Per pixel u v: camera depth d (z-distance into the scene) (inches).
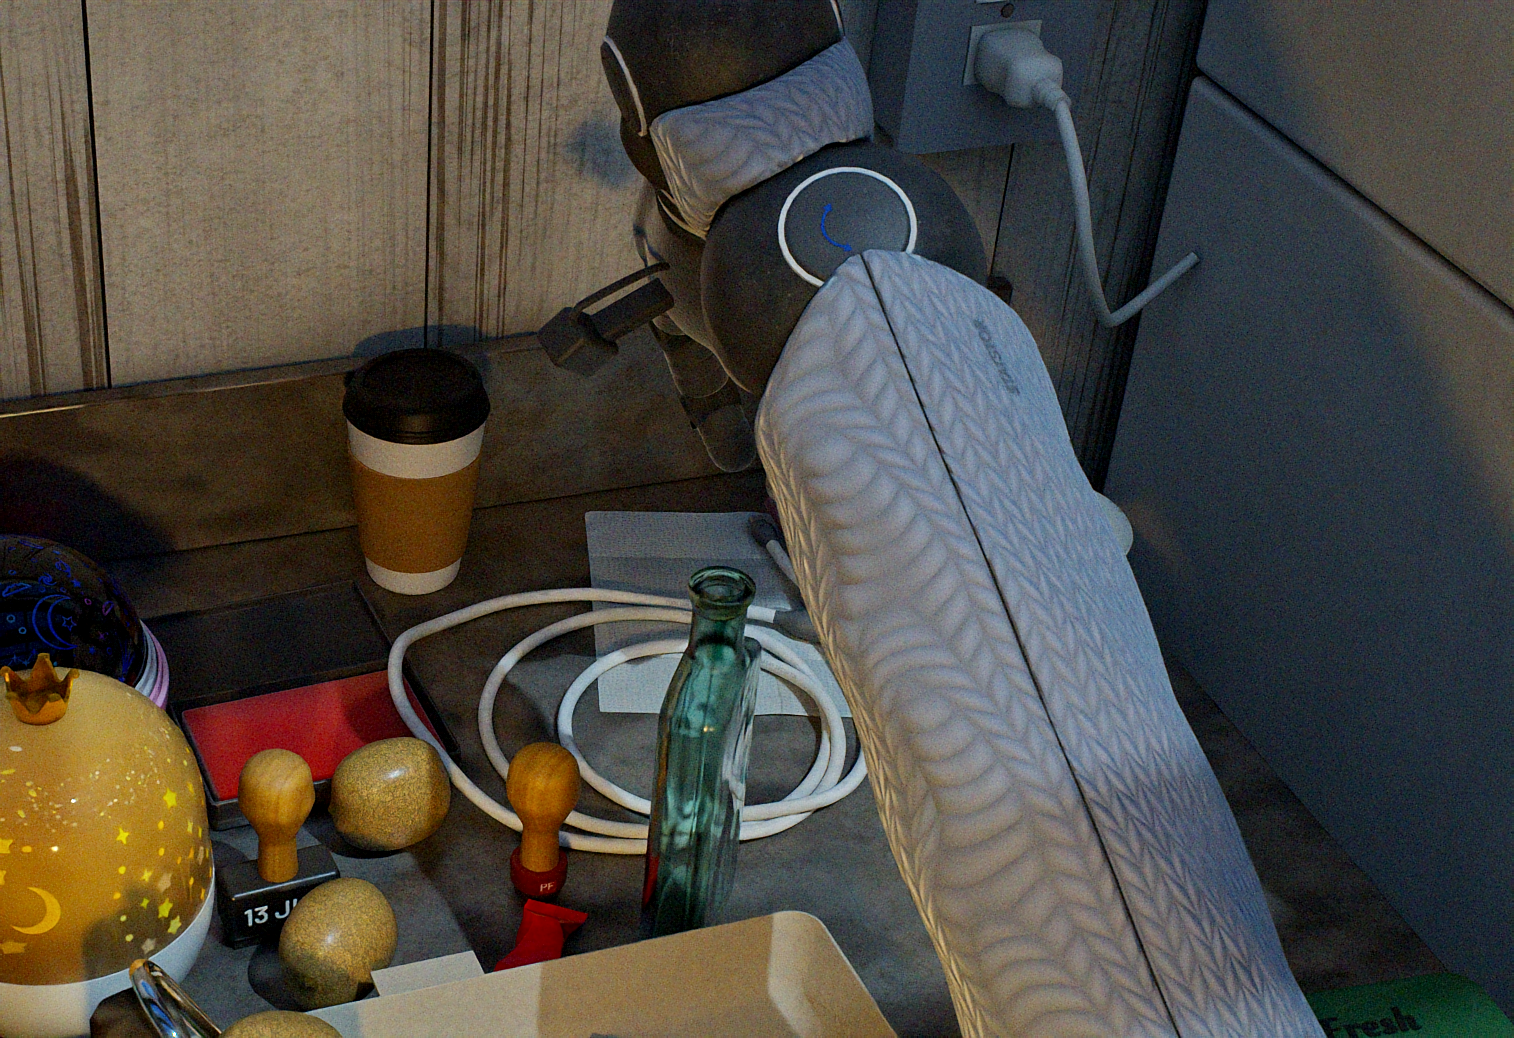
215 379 44.51
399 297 44.98
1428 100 39.25
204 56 41.26
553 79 43.31
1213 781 26.81
